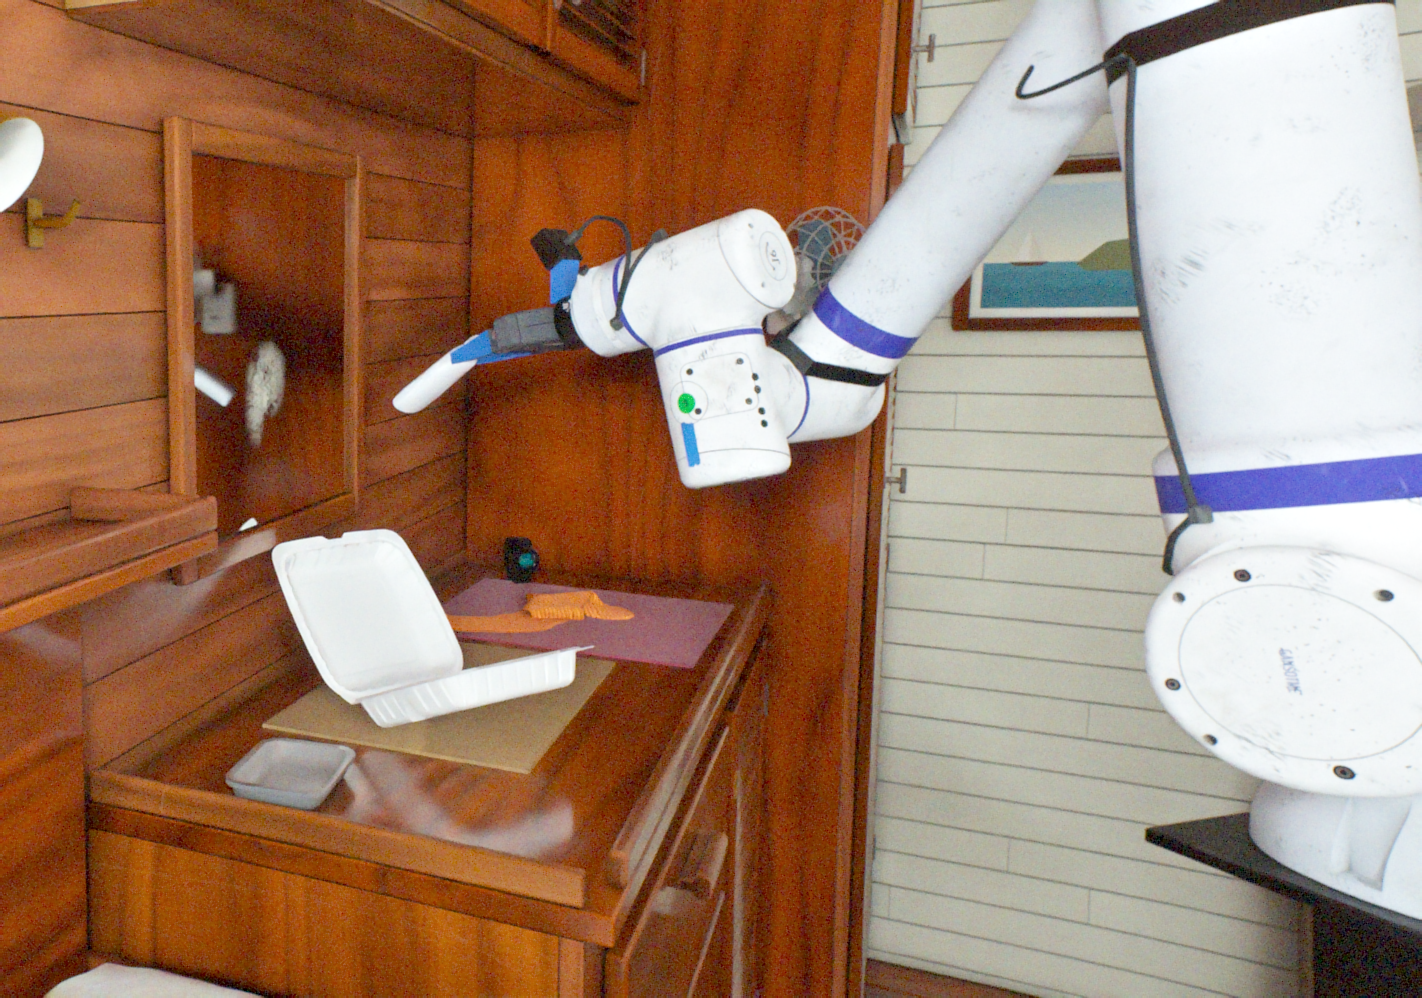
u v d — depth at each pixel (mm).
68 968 1207
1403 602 822
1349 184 866
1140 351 2345
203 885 1197
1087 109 1127
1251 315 884
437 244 2083
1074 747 2463
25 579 887
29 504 1148
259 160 1466
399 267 1938
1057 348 2400
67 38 1166
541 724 1444
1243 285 886
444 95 1672
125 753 1315
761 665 1976
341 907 1131
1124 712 2421
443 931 1088
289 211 1565
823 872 2088
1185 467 903
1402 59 2171
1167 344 934
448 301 2149
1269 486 871
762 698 2012
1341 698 846
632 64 2011
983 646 2510
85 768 1251
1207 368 906
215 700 1483
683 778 1312
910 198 1222
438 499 2157
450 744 1382
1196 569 900
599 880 1083
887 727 2605
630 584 2117
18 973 1138
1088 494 2404
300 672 1651
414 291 2001
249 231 1474
